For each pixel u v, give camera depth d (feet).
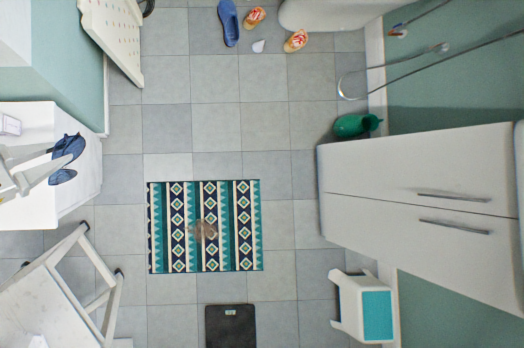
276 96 4.843
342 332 4.711
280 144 4.813
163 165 4.766
